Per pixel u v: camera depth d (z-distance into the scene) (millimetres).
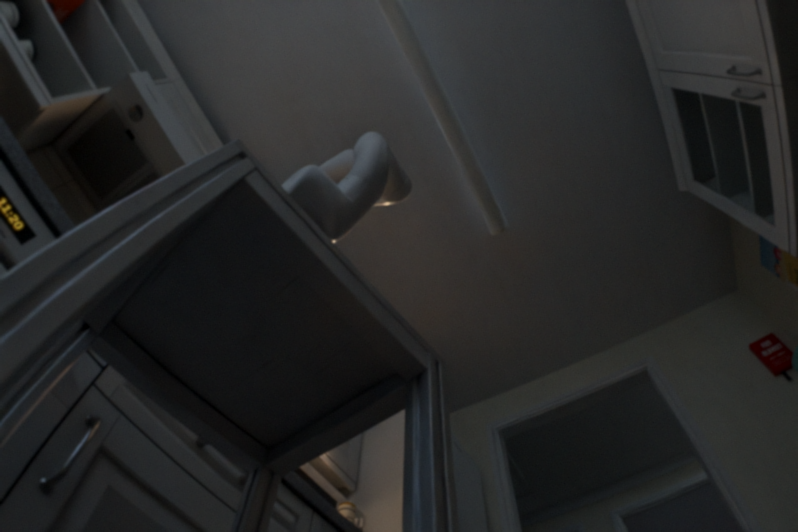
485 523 1934
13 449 423
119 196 1307
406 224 2151
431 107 1828
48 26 986
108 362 527
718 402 1957
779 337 2050
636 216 2200
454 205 2119
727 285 2454
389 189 970
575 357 2634
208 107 1791
